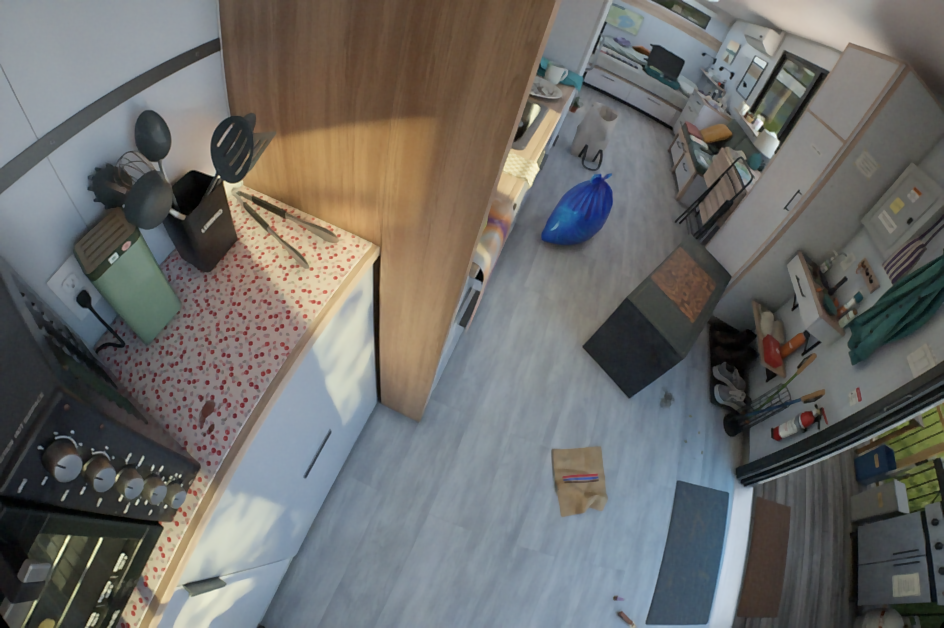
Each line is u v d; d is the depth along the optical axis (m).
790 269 1.503
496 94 0.403
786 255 1.535
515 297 1.899
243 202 0.653
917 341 0.680
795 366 1.466
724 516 1.355
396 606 0.956
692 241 1.861
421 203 0.581
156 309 0.446
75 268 0.329
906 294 0.713
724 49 3.708
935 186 0.614
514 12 0.315
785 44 2.076
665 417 1.663
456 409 1.490
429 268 0.693
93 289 0.380
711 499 1.410
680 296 1.551
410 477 1.281
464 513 1.238
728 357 1.930
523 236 2.180
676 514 1.346
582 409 1.607
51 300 0.293
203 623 0.372
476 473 1.346
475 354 1.660
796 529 1.320
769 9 1.708
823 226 1.293
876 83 0.719
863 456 1.628
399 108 0.461
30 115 0.172
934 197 0.619
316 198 0.662
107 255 0.315
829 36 1.212
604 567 1.169
